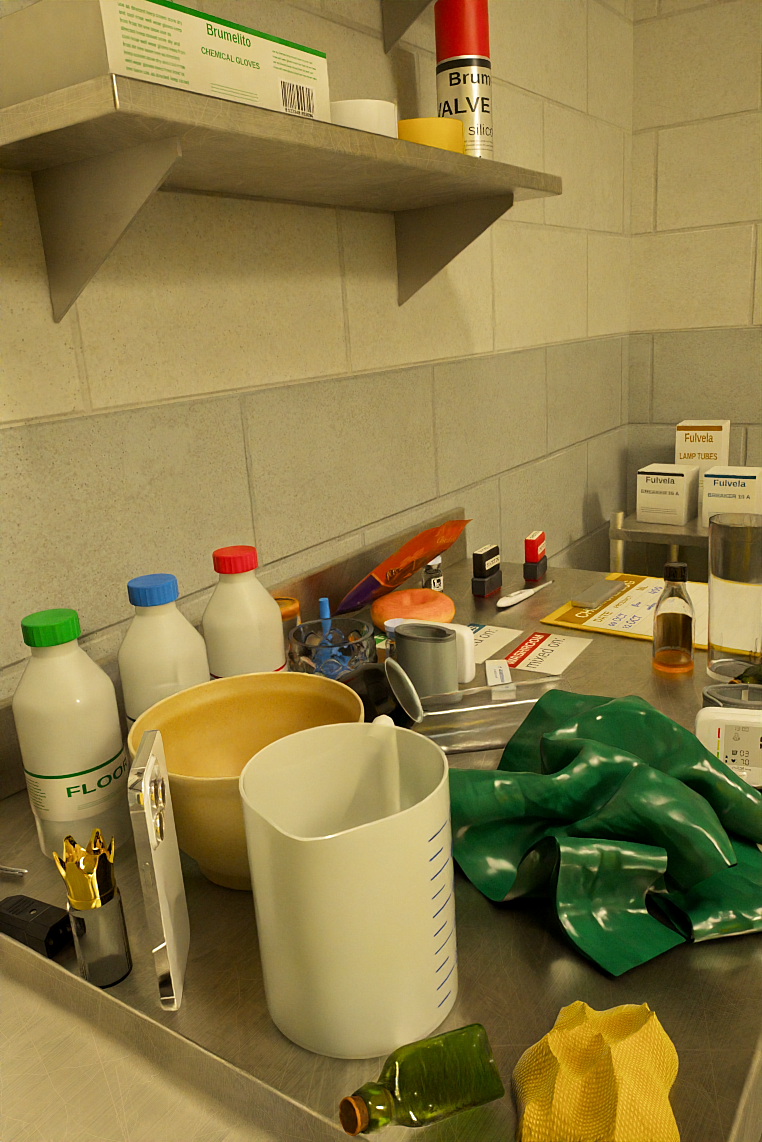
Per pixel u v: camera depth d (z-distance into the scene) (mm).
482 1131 403
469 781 574
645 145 1794
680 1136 394
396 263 1150
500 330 1413
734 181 1721
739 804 568
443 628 861
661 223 1817
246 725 681
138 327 814
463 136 975
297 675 671
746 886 528
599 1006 470
